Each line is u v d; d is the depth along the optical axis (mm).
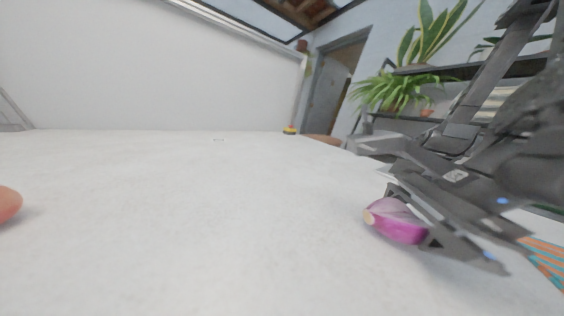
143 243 137
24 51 346
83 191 194
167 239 144
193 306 100
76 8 354
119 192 201
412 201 158
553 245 202
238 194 230
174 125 599
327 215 208
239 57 601
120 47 420
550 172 79
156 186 224
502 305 124
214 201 207
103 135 428
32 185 194
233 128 755
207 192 225
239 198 221
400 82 892
